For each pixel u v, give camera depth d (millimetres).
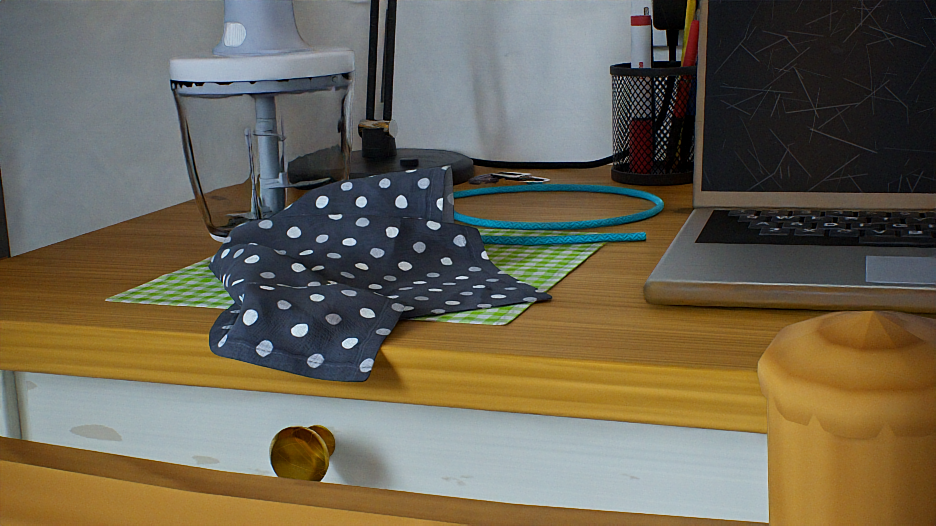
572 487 673
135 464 239
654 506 660
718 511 648
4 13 1439
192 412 745
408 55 1285
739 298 693
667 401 611
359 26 1297
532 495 682
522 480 682
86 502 237
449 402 651
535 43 1238
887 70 883
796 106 898
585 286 766
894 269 708
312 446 688
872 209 879
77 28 1411
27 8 1427
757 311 697
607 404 622
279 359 661
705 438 642
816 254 753
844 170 885
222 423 740
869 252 752
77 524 239
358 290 706
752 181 902
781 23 906
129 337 710
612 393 620
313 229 826
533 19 1234
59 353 729
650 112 1092
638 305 719
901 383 168
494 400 642
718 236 811
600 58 1220
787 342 182
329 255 798
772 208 897
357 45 1302
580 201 1045
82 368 725
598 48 1219
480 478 690
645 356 625
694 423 609
